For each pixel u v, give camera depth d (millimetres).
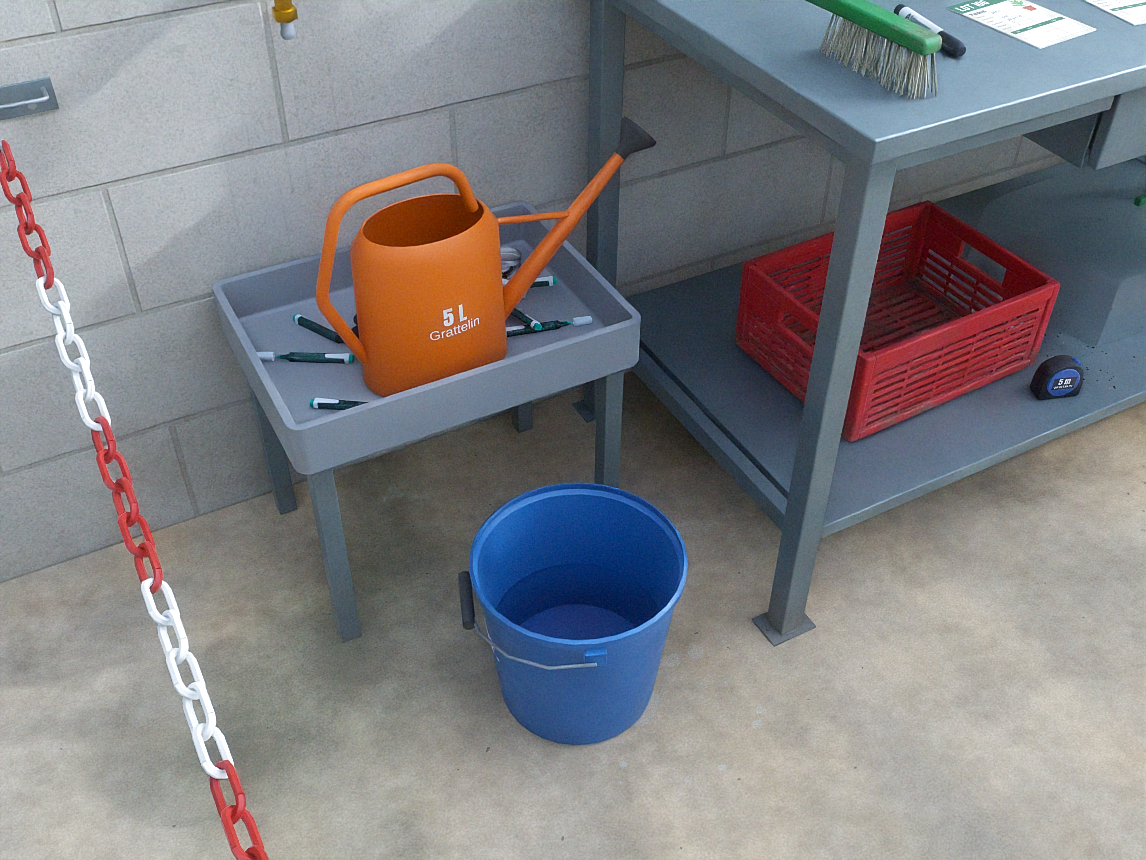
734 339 2005
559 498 1668
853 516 1691
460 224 1629
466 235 1513
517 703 1628
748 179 2140
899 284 2114
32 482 1789
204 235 1686
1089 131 1469
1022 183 2418
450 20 1674
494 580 1653
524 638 1466
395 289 1507
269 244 1745
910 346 1720
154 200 1619
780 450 1791
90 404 1758
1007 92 1302
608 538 1703
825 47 1392
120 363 1742
